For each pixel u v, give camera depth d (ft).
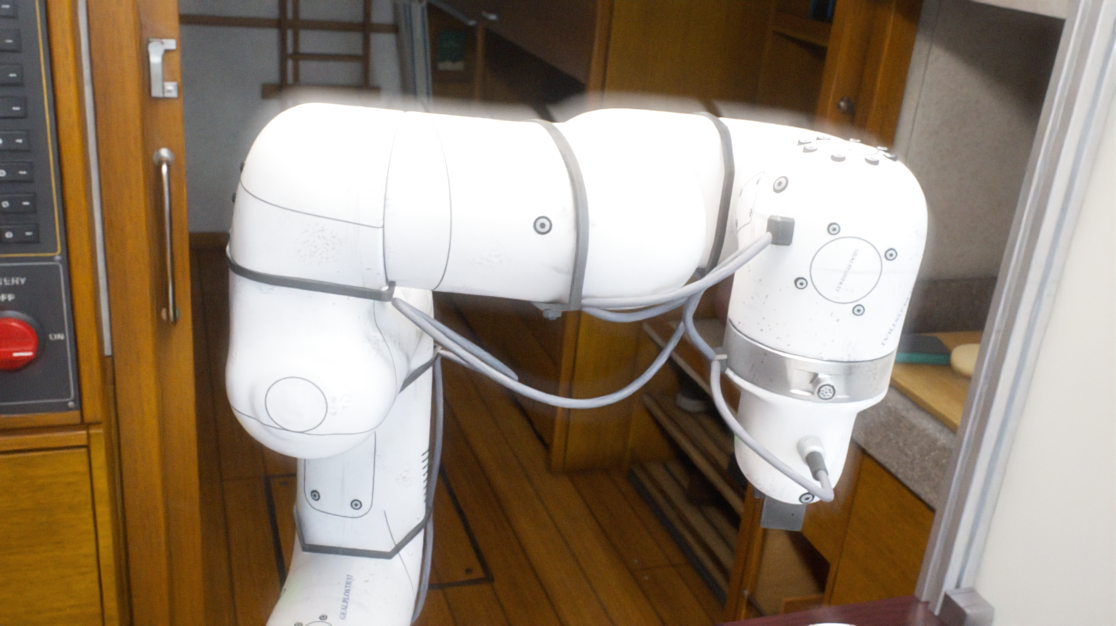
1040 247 3.342
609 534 9.257
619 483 10.058
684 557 9.038
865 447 5.160
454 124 1.511
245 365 1.566
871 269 1.465
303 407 1.562
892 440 4.961
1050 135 3.286
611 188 1.446
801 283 1.478
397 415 2.069
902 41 5.341
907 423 4.853
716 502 9.537
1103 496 3.301
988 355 3.566
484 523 9.242
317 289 1.506
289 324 1.544
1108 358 3.261
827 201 1.447
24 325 4.090
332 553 2.105
